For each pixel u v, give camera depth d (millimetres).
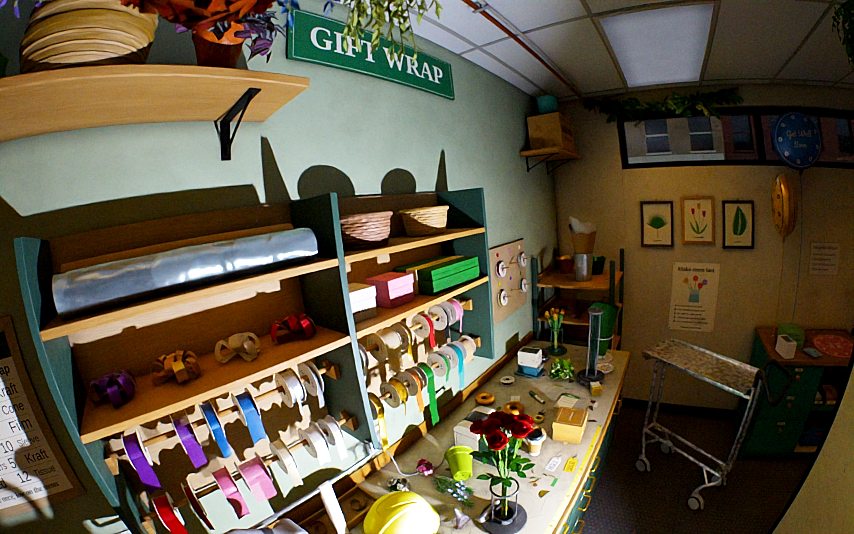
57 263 405
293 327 790
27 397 303
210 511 653
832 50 654
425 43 1370
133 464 420
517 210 2124
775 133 1408
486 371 1845
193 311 688
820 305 1382
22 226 329
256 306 832
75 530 298
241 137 783
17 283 319
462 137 1616
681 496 1438
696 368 1507
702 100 1744
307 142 954
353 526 884
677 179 2065
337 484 1027
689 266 2113
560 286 2199
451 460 1132
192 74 445
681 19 988
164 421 595
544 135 2128
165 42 555
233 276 621
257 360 680
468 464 1107
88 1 234
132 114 489
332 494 759
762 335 1641
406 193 1314
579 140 2499
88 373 451
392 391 1037
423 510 838
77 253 447
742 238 1796
